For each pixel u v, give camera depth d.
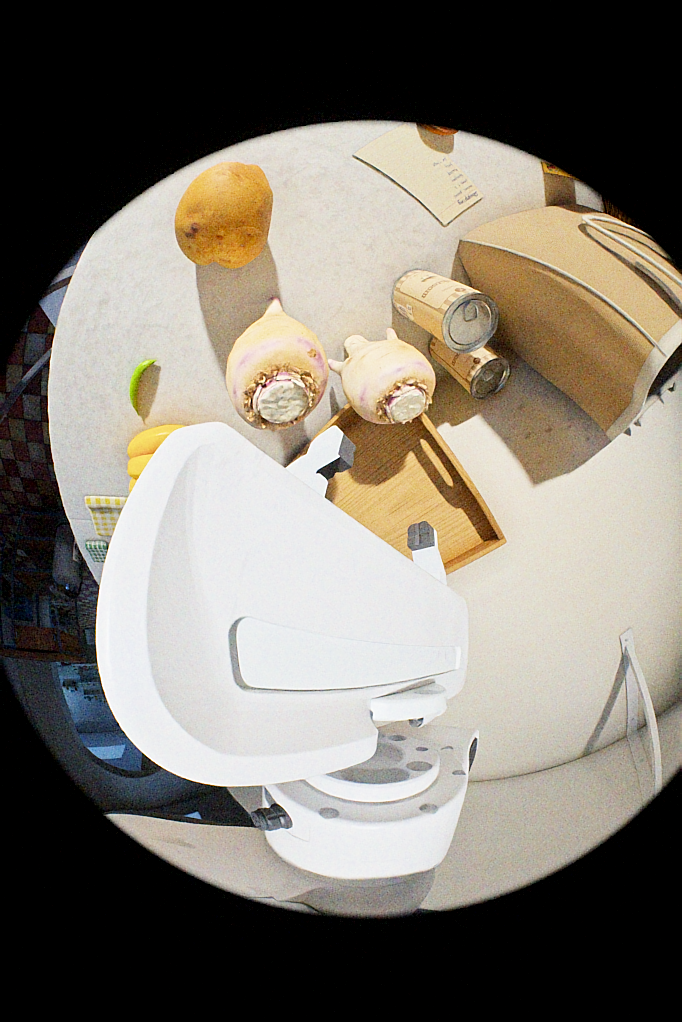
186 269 0.069
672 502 0.128
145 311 0.078
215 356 0.177
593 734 0.137
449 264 0.153
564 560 0.246
